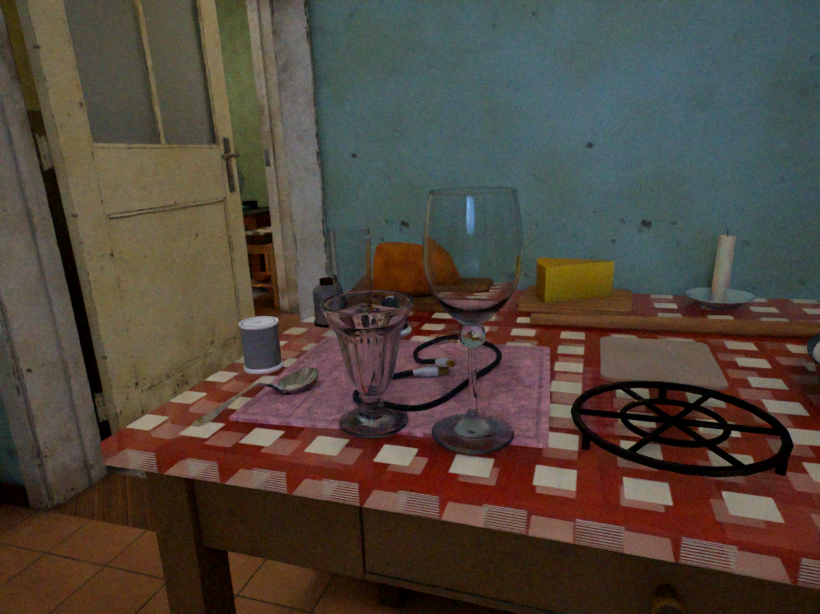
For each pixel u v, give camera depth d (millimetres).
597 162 1003
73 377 1780
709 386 620
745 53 895
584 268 934
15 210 1592
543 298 935
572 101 988
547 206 1050
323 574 1442
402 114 1086
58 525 1691
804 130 900
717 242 981
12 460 1762
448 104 1054
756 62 894
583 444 507
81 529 1667
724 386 618
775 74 891
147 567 1499
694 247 994
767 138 917
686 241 995
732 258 899
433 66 1043
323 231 1195
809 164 910
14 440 1710
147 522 1674
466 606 1325
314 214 1189
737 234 968
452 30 1016
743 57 897
